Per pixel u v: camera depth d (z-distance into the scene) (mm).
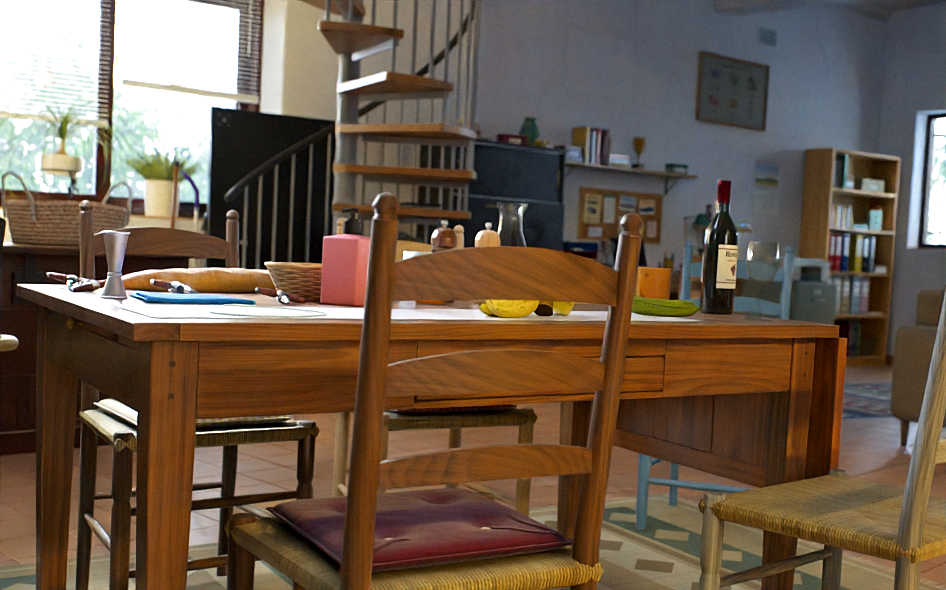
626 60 8086
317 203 6677
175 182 6266
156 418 1485
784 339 2212
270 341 1577
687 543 3294
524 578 1426
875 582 2994
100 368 1729
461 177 5830
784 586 2274
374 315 1247
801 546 3331
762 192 9022
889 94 9752
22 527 3088
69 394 2118
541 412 5785
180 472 1511
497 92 7454
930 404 1644
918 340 5198
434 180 6118
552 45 7689
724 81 8668
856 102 9630
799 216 9314
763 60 8918
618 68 8048
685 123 8475
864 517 1860
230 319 1553
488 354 1328
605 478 1475
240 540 1560
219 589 2637
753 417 2450
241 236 6405
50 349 2051
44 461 2103
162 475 1497
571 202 7892
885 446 5294
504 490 3890
